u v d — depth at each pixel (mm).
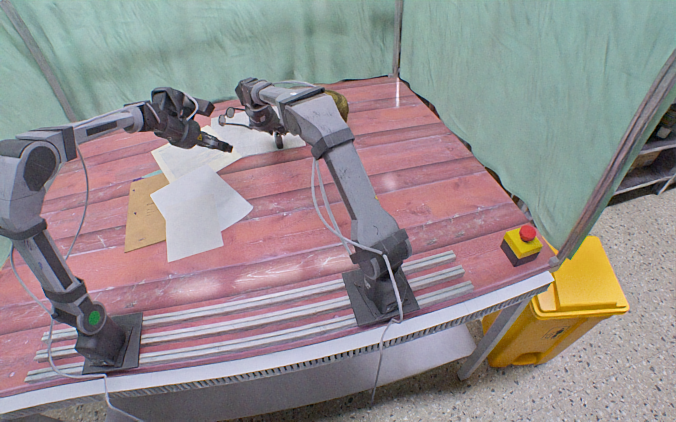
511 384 1266
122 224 876
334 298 696
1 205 362
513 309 872
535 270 712
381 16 1325
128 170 1069
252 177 1003
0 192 361
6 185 358
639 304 1464
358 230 562
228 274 748
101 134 509
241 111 1320
